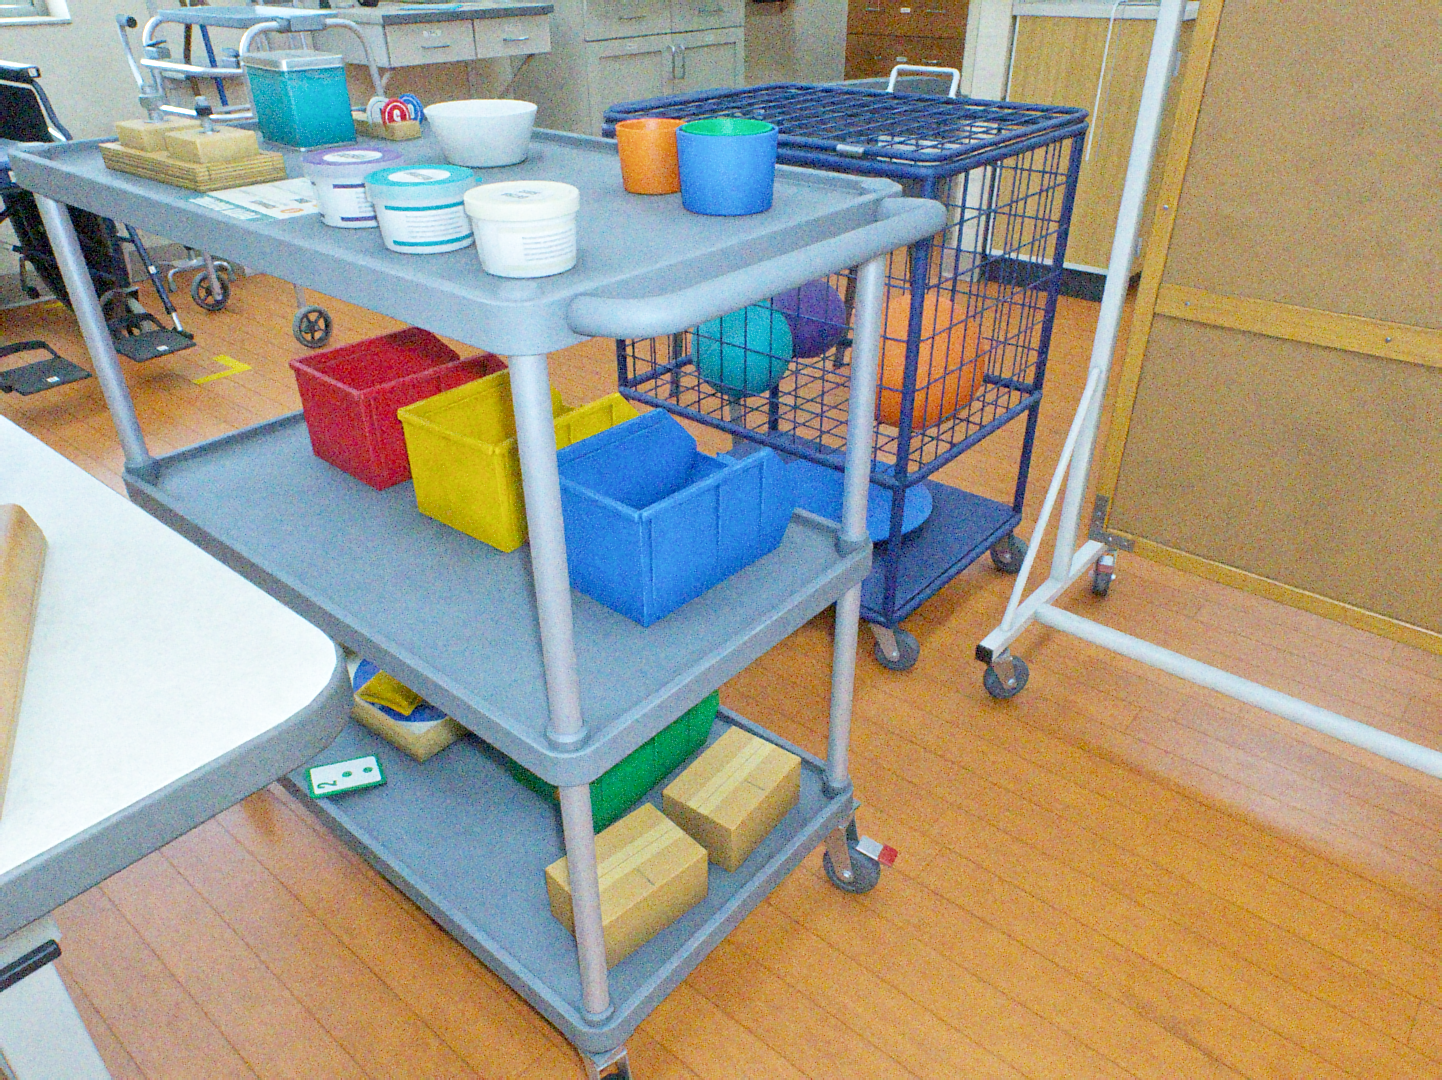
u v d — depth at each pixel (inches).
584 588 39.75
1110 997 46.87
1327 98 48.23
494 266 27.51
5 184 103.95
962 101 66.97
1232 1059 44.36
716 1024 45.77
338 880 52.91
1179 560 61.55
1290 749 60.93
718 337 67.11
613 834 43.66
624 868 42.07
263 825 56.24
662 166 35.71
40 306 135.22
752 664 68.24
